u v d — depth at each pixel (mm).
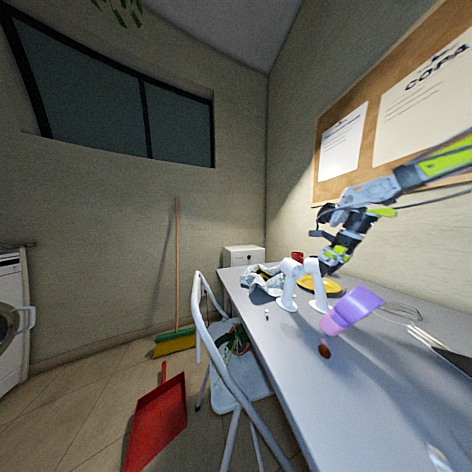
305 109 1008
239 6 1080
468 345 368
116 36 1053
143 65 1136
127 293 1157
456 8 519
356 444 201
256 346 325
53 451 725
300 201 1060
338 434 206
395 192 318
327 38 885
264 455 649
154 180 1163
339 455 192
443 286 511
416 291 557
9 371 947
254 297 526
